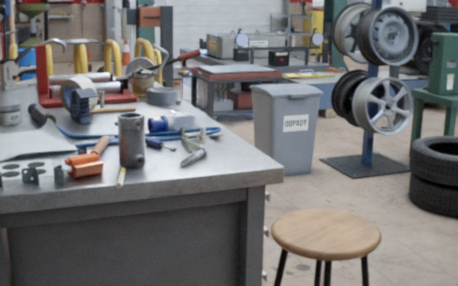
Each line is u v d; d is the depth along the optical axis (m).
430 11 6.305
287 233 1.597
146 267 1.299
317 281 1.826
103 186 1.149
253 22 10.791
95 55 10.159
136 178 1.196
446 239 2.968
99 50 10.162
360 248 1.501
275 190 3.723
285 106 3.832
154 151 1.395
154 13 5.983
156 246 1.294
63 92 1.773
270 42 8.279
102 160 1.317
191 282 1.351
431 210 3.318
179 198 1.239
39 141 1.470
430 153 3.283
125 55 9.690
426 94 4.203
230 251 1.366
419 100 4.330
